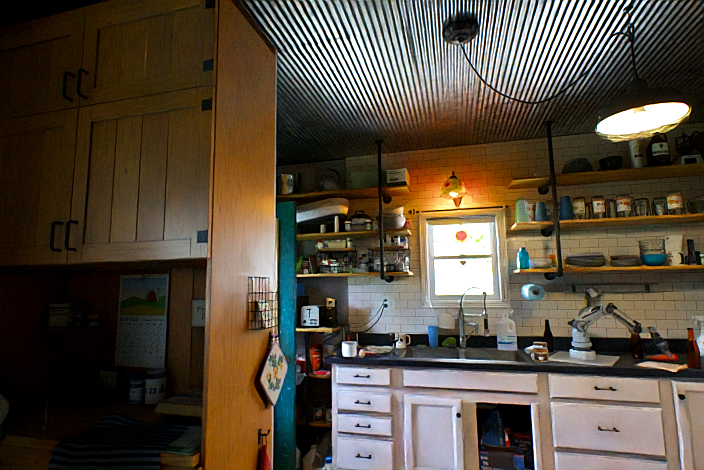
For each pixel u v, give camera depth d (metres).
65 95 1.472
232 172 1.430
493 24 1.743
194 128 1.345
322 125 2.815
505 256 3.065
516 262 3.055
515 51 1.946
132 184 1.388
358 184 3.214
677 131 2.869
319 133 2.974
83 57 1.515
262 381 1.528
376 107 2.543
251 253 1.537
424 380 2.539
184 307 1.801
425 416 2.520
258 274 1.584
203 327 1.763
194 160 1.321
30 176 1.525
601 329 2.850
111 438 1.322
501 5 1.628
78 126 1.479
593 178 2.828
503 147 3.183
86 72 1.486
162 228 1.331
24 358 1.794
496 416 2.609
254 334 1.530
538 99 2.459
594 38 1.850
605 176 2.779
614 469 2.212
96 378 1.884
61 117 1.508
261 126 1.669
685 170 2.656
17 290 1.779
